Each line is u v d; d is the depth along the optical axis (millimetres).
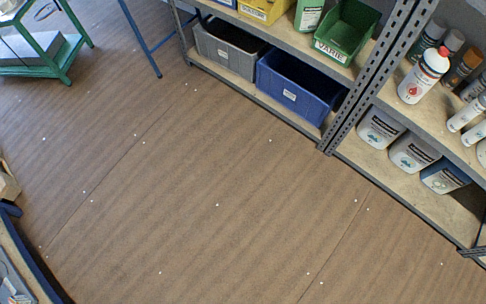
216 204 1232
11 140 1409
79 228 1187
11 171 1315
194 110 1439
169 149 1350
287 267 1109
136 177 1293
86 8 1918
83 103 1492
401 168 1163
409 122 756
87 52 1677
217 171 1297
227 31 1534
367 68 716
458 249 1073
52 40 1421
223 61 1378
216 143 1357
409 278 1050
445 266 1054
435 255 1082
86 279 1085
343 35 886
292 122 1295
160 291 1073
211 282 1090
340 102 1325
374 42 879
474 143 707
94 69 1603
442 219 1059
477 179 682
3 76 1667
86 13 1885
